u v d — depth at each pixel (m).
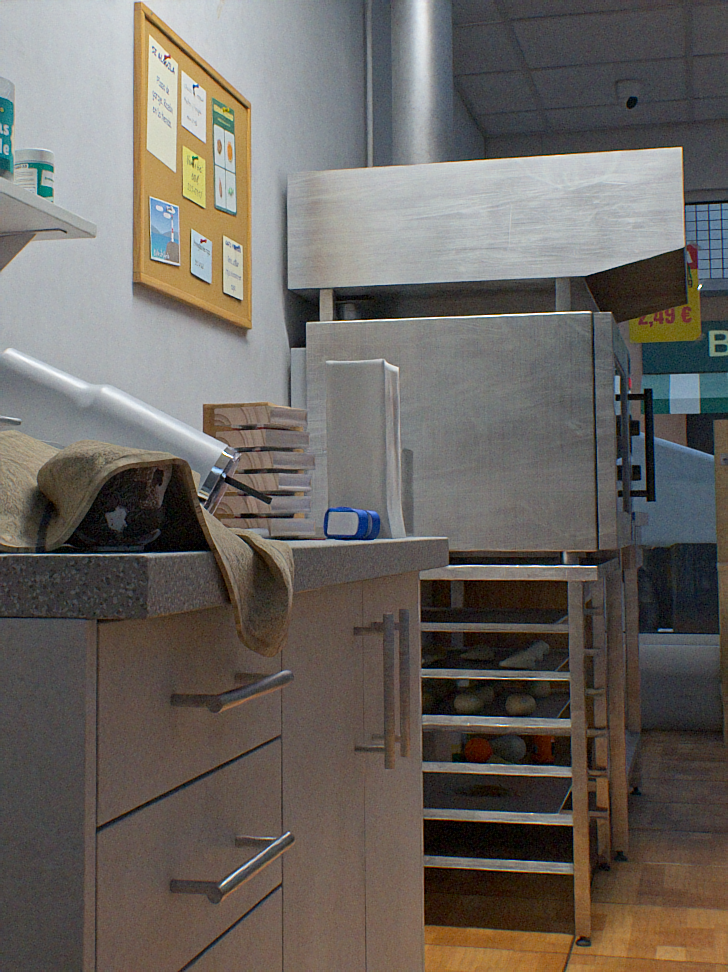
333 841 1.591
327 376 1.915
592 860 3.995
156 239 2.613
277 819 1.387
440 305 3.678
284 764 1.415
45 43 2.215
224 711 1.243
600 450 3.203
